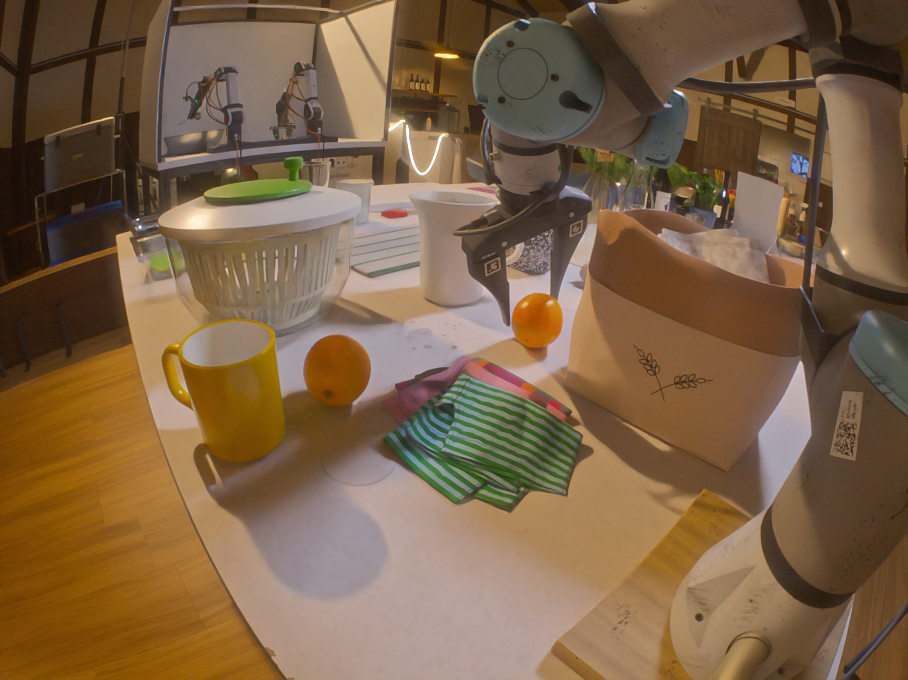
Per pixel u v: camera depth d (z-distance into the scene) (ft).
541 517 1.013
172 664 2.031
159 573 2.766
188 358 1.025
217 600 2.722
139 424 4.422
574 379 1.506
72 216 6.616
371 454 1.175
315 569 0.822
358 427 1.273
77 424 4.115
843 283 0.593
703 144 18.660
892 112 0.388
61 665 1.444
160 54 4.152
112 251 5.969
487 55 0.581
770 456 1.209
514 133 0.618
